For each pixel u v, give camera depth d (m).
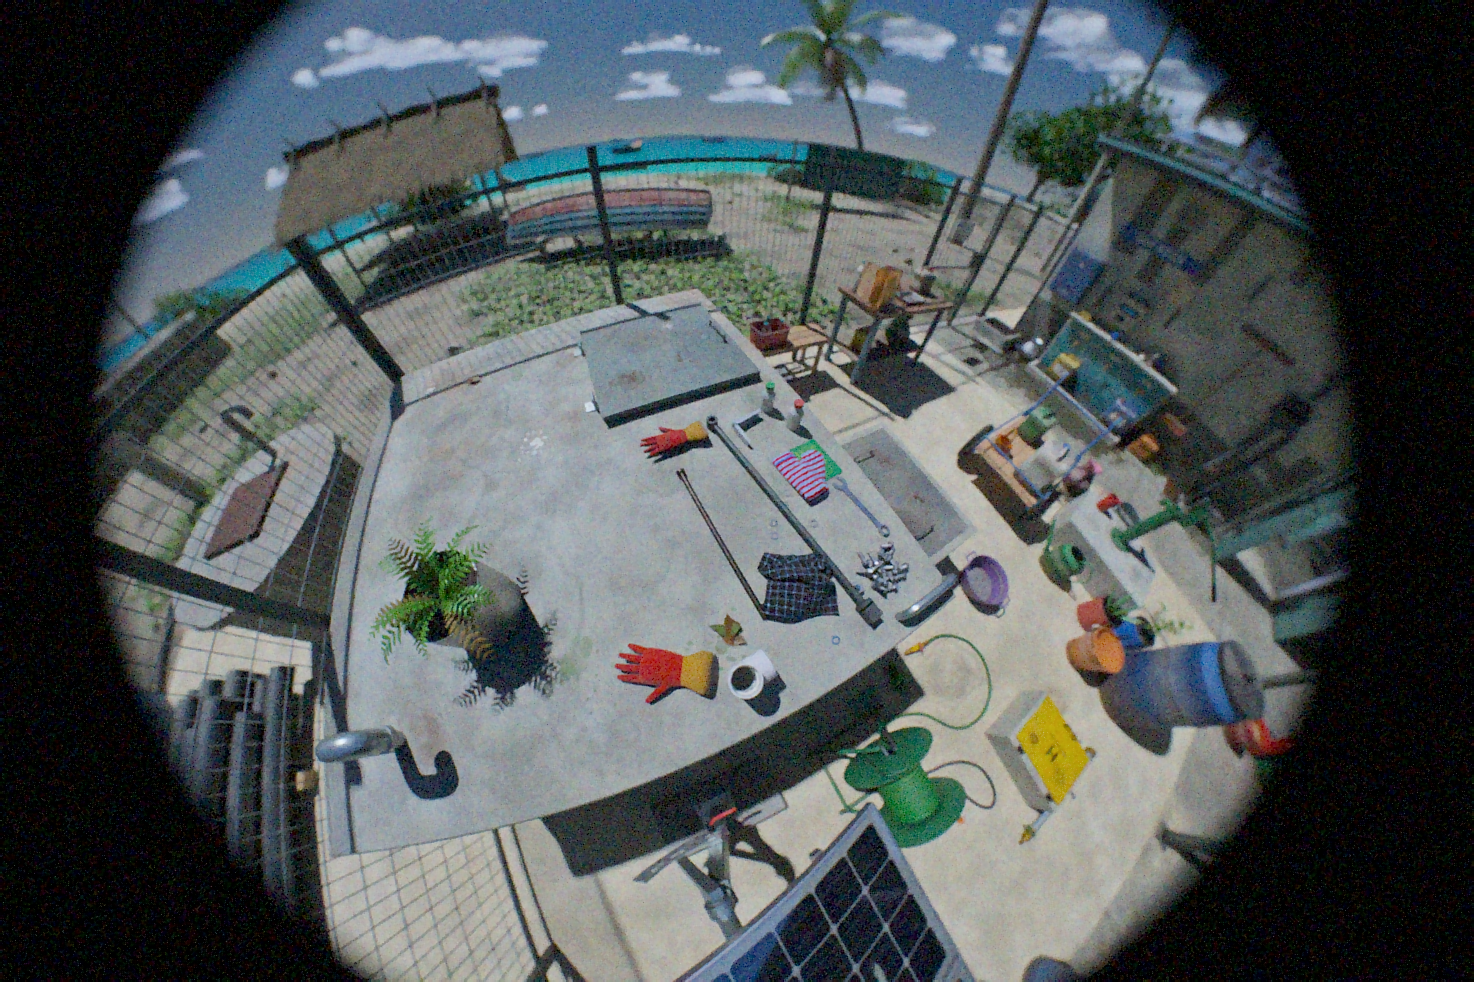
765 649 0.762
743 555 0.921
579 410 1.269
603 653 0.739
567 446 1.152
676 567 0.894
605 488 1.047
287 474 1.058
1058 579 1.651
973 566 1.812
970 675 1.410
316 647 1.247
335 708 0.524
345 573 0.774
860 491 1.063
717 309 1.803
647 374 1.338
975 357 3.385
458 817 0.446
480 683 0.654
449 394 1.341
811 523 0.988
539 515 0.974
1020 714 1.138
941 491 1.669
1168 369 1.988
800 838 0.991
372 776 0.450
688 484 1.038
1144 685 0.955
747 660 0.668
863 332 2.651
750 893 0.839
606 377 1.327
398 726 0.544
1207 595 1.447
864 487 1.073
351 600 0.724
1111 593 1.375
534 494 1.021
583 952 0.621
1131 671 1.069
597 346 1.473
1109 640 1.252
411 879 0.667
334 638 0.641
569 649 0.737
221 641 1.052
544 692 0.665
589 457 1.123
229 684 0.723
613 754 0.592
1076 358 2.798
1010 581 1.735
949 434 2.544
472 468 1.077
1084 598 1.608
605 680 0.699
